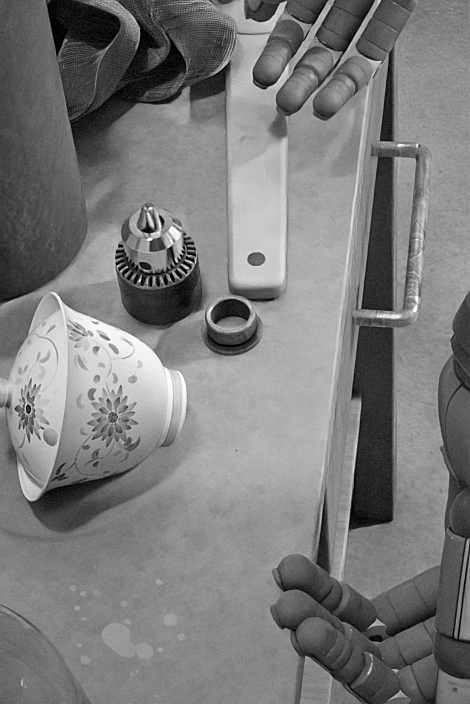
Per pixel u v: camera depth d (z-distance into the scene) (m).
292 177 0.969
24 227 0.889
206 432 0.862
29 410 0.798
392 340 1.537
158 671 0.780
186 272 0.884
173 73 1.023
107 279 0.930
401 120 2.129
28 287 0.922
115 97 1.020
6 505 0.843
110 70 0.978
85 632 0.796
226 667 0.779
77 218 0.928
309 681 1.417
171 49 1.031
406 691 0.669
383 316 1.014
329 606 0.689
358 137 0.985
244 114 0.983
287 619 0.666
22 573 0.818
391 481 1.708
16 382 0.810
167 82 1.019
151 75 1.013
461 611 0.634
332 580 0.691
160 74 1.017
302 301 0.911
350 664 0.660
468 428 0.625
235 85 0.999
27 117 0.844
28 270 0.912
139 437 0.810
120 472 0.828
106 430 0.797
